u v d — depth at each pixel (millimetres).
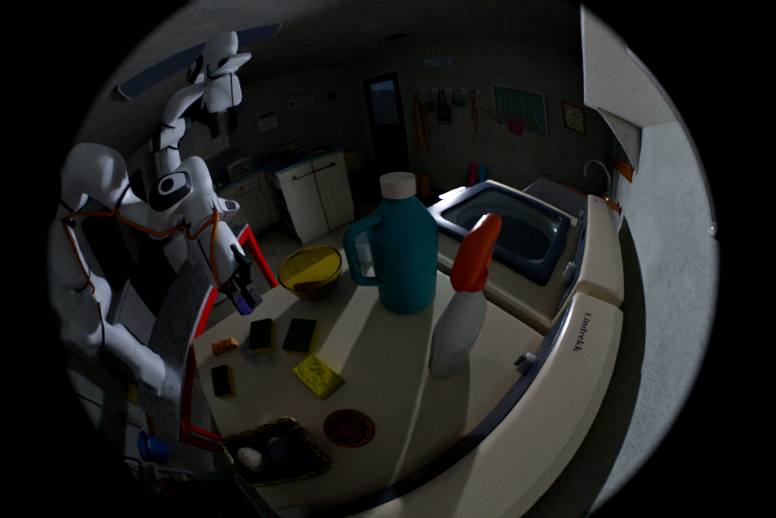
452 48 1225
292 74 2018
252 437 214
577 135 980
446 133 2288
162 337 408
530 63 757
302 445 216
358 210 2824
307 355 395
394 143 3085
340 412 287
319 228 2411
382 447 244
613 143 459
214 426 763
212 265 296
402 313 452
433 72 1714
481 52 1047
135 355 192
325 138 3134
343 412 287
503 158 1918
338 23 673
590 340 165
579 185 1297
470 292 230
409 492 98
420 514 59
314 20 522
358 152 3599
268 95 2055
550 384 154
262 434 224
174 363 339
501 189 843
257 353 404
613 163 518
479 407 276
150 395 197
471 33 774
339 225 2564
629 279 259
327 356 398
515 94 1234
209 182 311
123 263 1142
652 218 135
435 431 258
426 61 1611
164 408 192
